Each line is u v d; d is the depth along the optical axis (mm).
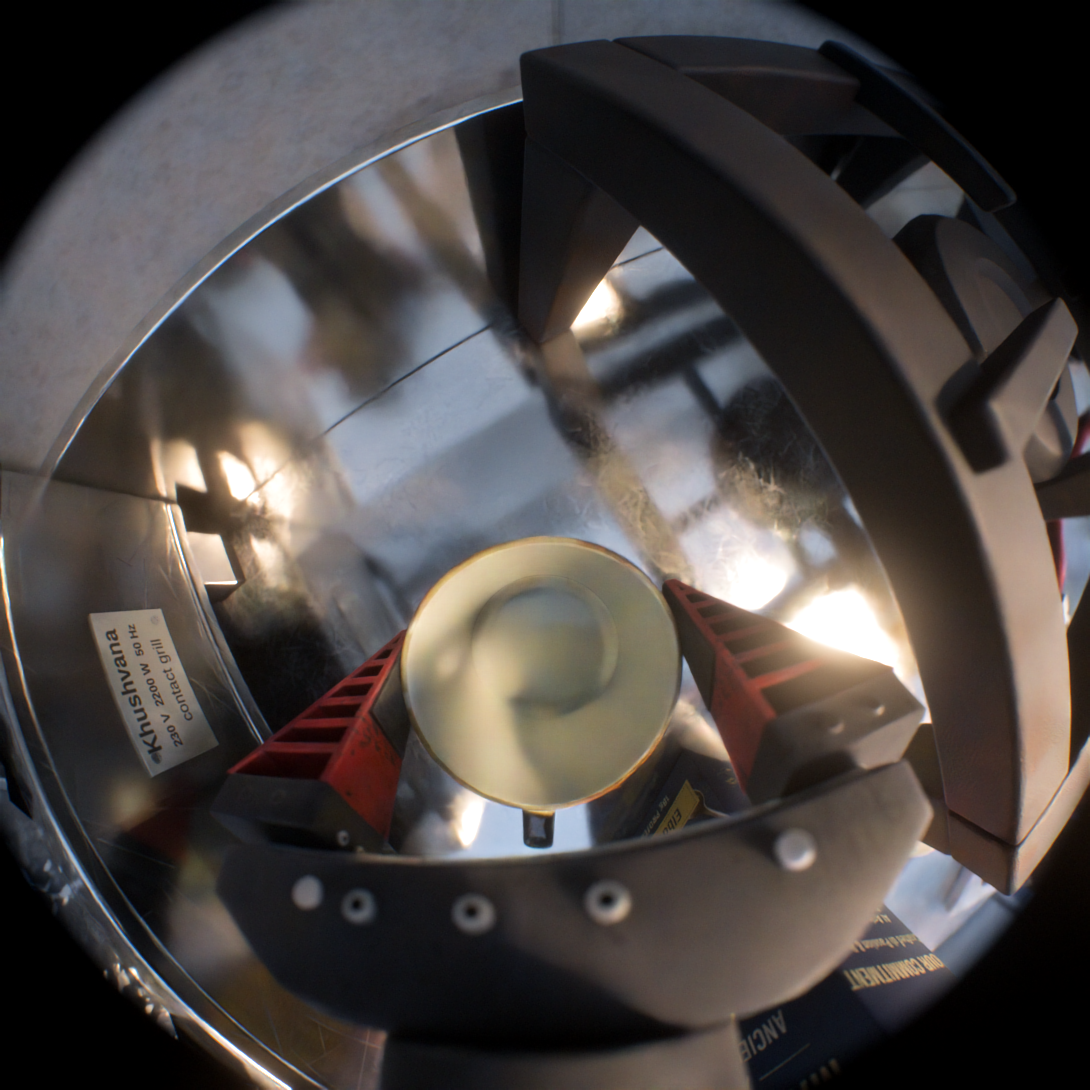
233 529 190
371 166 76
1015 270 59
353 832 70
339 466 188
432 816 175
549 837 115
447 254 127
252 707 137
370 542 184
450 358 188
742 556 174
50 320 52
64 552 77
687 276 184
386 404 188
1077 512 95
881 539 62
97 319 67
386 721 99
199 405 115
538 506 181
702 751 169
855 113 61
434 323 163
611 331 184
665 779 170
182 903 56
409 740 178
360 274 114
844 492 172
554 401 183
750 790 70
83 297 57
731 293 65
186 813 79
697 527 176
